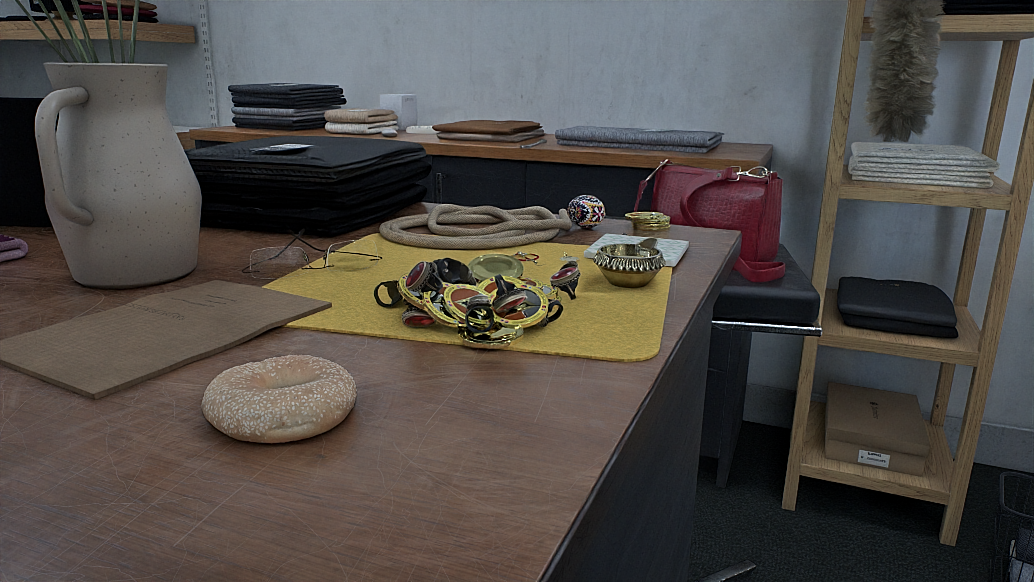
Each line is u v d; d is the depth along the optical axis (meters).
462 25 2.440
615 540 0.552
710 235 0.931
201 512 0.339
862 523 1.858
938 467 1.858
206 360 0.515
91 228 0.645
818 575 1.663
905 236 2.087
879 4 1.482
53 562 0.304
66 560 0.305
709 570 1.675
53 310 0.615
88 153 0.636
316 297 0.652
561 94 2.370
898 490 1.790
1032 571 1.578
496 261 0.661
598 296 0.665
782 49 2.085
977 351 1.652
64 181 0.640
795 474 1.879
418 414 0.438
